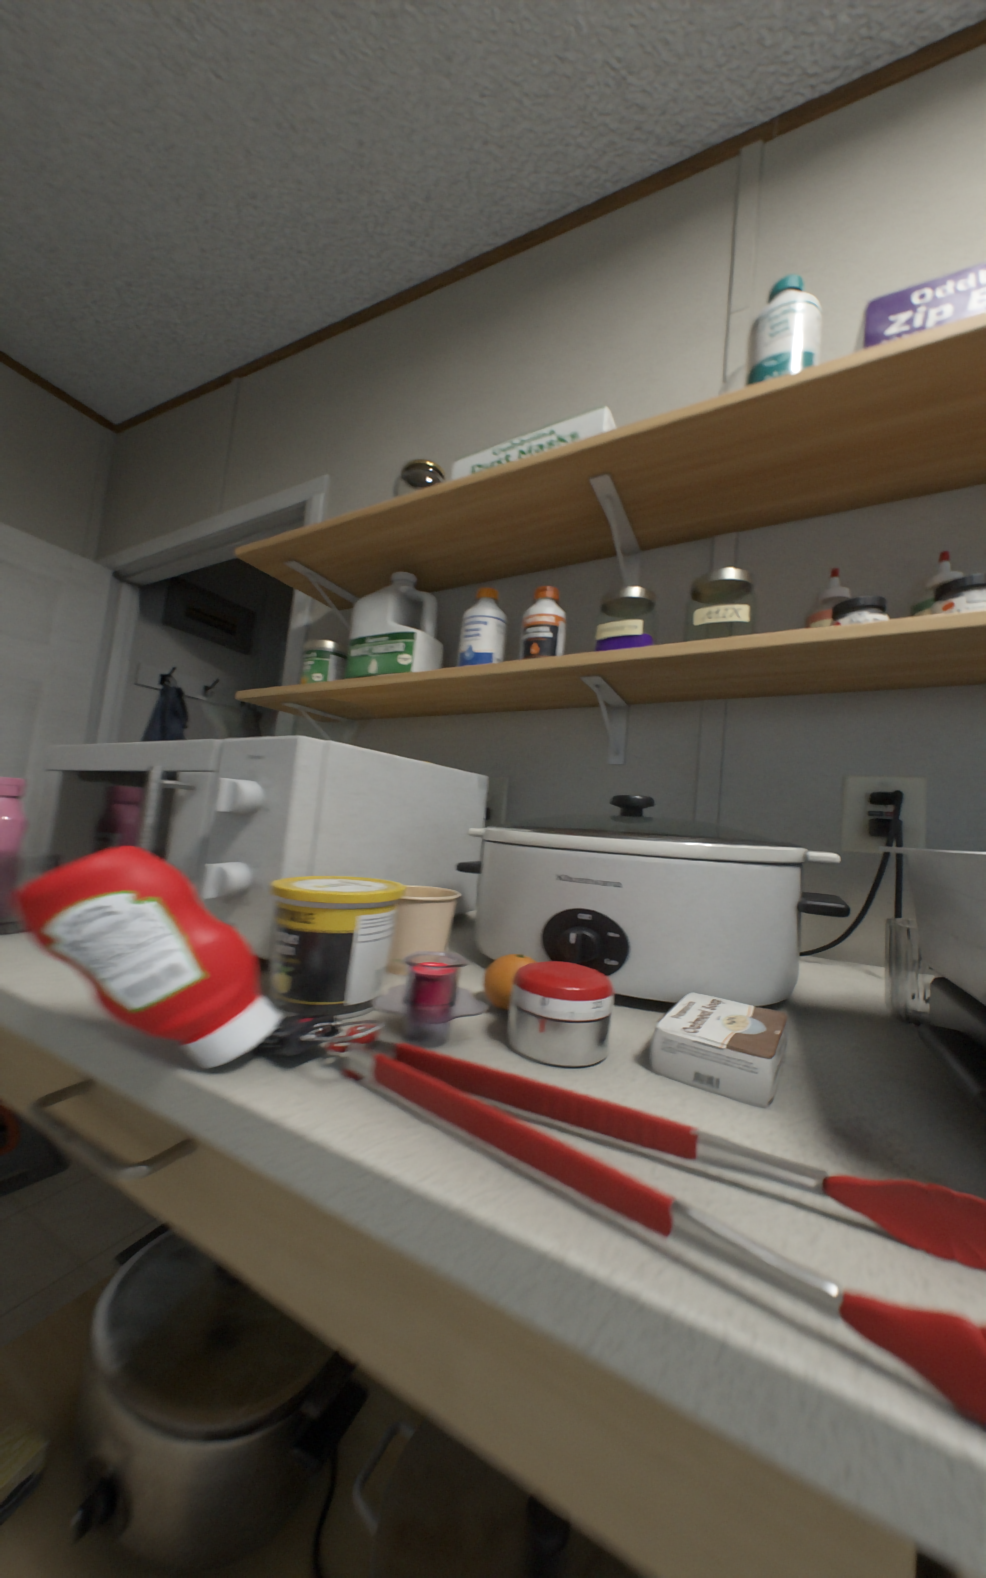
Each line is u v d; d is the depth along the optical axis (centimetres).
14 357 145.5
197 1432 46.7
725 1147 20.5
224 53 77.9
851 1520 15.5
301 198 96.1
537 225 95.5
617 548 72.0
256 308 120.1
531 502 68.9
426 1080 23.5
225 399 141.1
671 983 38.4
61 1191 107.1
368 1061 25.9
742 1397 13.9
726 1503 16.9
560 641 69.6
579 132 81.7
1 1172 106.9
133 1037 30.0
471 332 101.5
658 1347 15.0
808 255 73.1
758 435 55.2
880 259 68.6
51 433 155.4
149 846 46.8
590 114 79.5
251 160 91.3
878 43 68.7
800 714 66.7
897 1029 38.6
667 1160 21.6
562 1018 29.4
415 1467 43.7
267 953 43.1
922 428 53.0
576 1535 39.6
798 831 65.3
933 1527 11.9
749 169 78.1
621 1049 32.3
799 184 74.8
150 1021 25.7
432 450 102.6
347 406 116.5
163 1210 31.7
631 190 87.1
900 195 68.4
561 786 81.2
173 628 190.1
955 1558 11.7
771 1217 18.7
